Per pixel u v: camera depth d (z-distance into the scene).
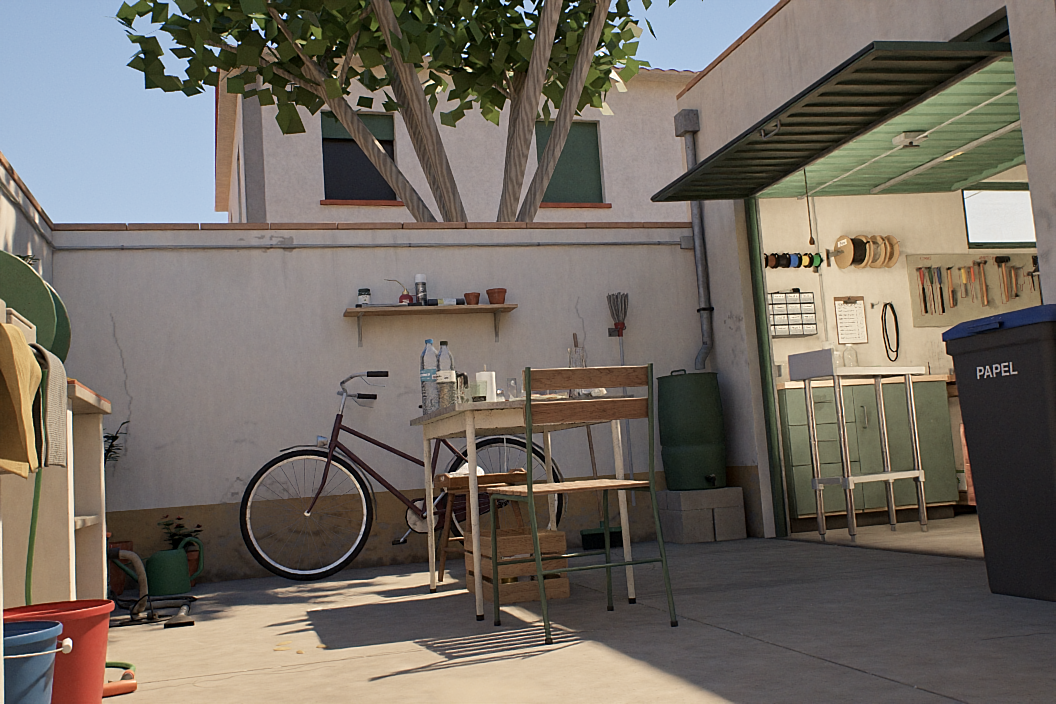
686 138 6.528
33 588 3.097
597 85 9.727
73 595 3.166
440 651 2.946
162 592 5.009
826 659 2.479
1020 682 2.119
